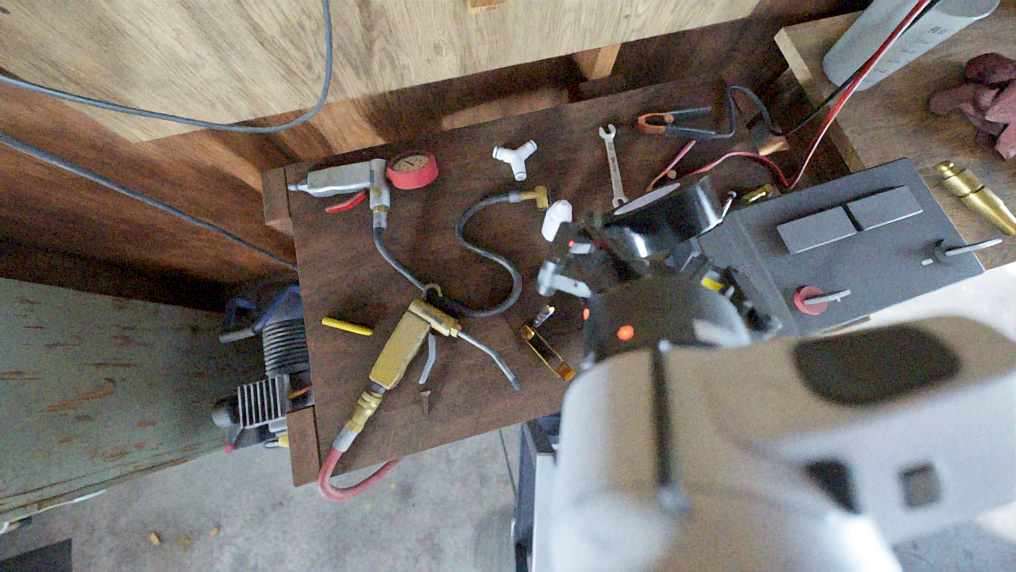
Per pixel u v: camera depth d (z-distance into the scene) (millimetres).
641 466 88
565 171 499
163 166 605
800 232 305
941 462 83
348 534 1070
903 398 78
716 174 501
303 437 406
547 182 494
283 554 1055
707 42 661
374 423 411
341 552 1058
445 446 1136
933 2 287
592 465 98
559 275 196
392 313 444
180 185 659
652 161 505
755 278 316
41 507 578
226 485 1100
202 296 1115
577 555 87
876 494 88
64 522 1069
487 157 503
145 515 1076
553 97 696
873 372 85
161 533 1065
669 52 660
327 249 465
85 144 525
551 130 516
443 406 417
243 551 1056
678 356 110
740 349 104
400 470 1117
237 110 427
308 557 1054
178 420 816
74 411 629
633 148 510
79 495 629
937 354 80
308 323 440
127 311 765
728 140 515
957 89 503
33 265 713
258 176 567
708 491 77
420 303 424
